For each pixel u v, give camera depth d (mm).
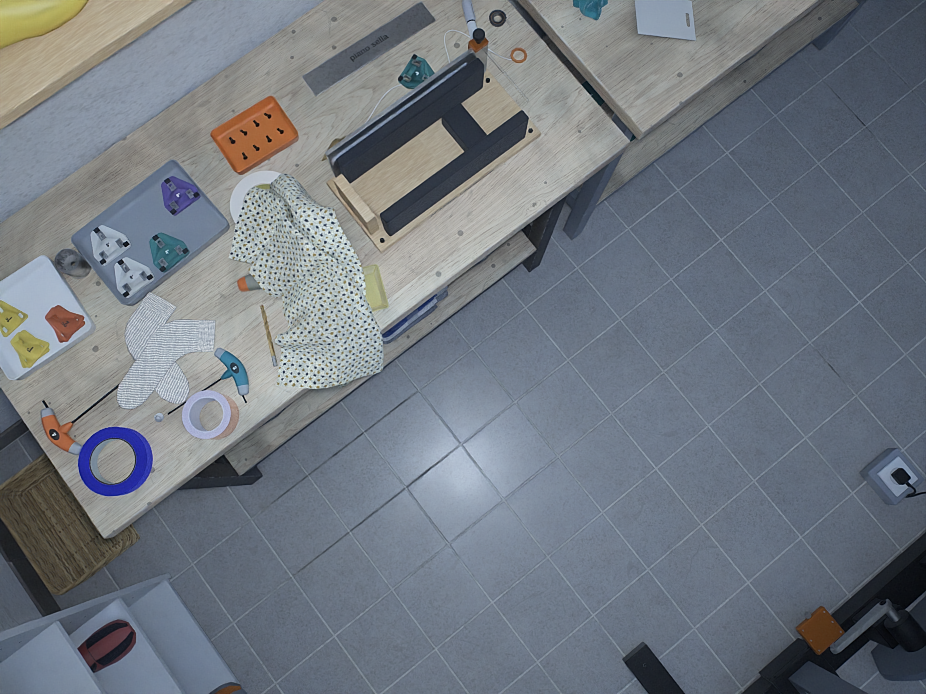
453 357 2231
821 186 2326
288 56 1414
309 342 1273
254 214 1333
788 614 2114
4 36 905
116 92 1295
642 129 1394
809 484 2174
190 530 2143
